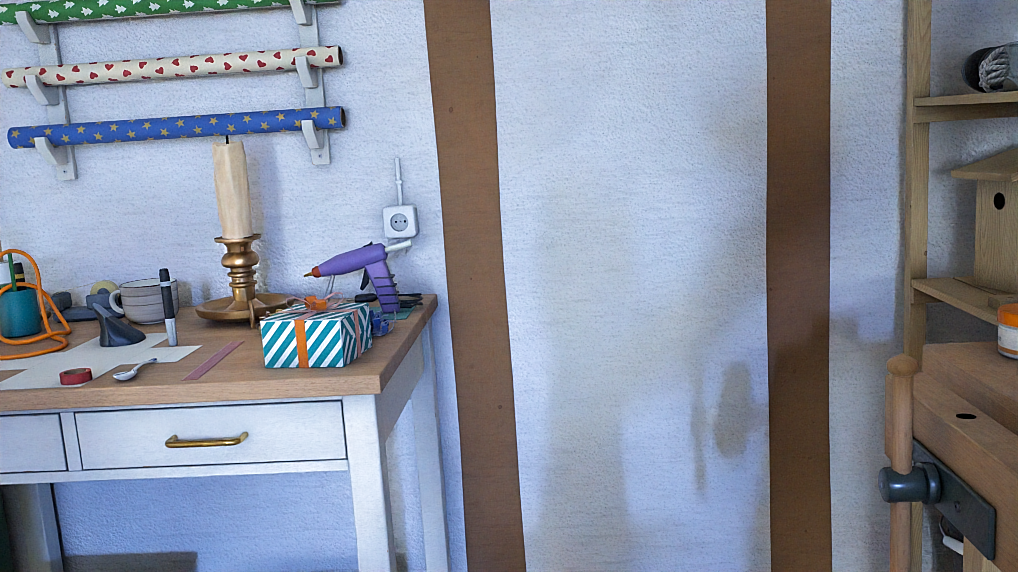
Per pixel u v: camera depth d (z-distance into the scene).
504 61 1.903
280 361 1.411
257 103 1.944
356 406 1.368
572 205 1.950
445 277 1.991
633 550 2.082
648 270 1.966
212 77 1.939
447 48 1.903
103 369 1.474
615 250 1.962
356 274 1.999
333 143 1.951
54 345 1.687
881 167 1.904
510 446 2.050
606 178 1.936
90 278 2.030
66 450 1.410
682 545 2.074
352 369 1.378
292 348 1.404
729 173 1.922
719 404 2.011
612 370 2.009
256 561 2.132
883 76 1.872
